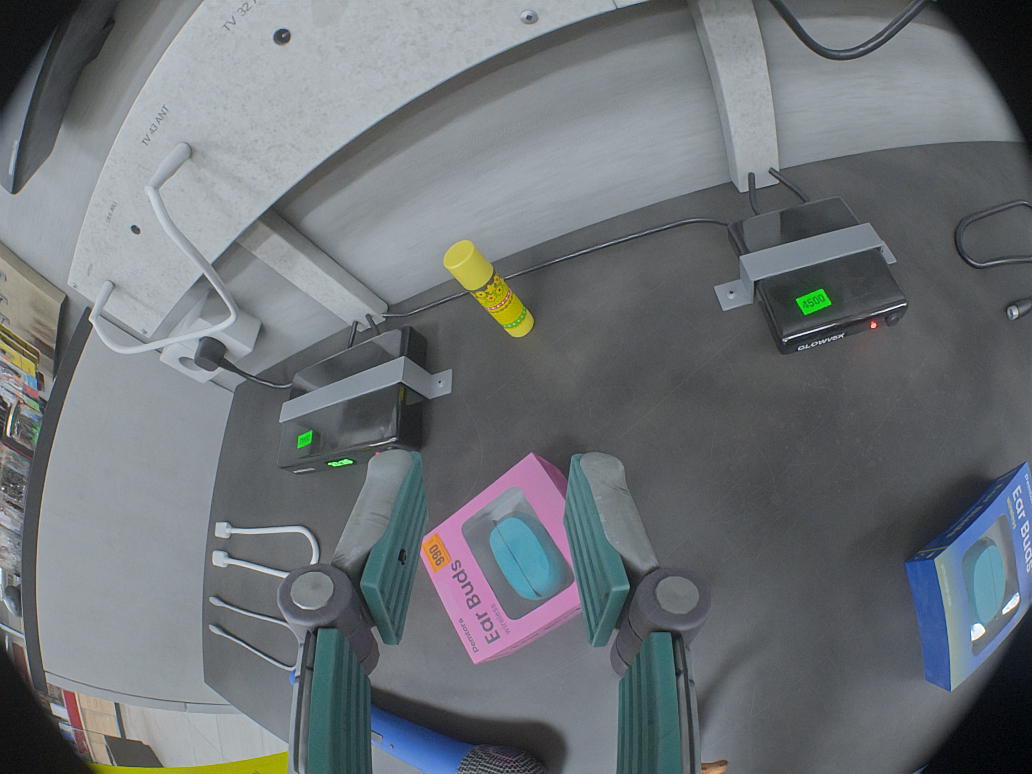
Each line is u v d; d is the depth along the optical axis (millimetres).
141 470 406
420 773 194
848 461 170
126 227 199
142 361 442
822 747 98
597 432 258
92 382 355
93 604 257
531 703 196
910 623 106
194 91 134
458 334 358
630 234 306
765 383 215
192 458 493
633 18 178
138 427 417
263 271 367
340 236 341
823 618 142
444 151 274
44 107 78
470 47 147
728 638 165
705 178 290
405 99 170
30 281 255
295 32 124
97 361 367
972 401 127
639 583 70
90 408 346
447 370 343
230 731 926
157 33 124
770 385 213
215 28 106
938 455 135
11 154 74
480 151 276
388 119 245
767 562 174
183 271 253
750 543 183
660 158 278
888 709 85
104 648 239
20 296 266
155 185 144
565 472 257
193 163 175
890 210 198
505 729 192
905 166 196
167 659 324
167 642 339
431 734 190
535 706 194
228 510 442
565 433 269
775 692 135
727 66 181
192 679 343
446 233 349
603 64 211
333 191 296
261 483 422
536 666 207
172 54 108
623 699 59
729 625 169
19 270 232
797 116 219
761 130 220
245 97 149
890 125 190
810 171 249
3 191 135
